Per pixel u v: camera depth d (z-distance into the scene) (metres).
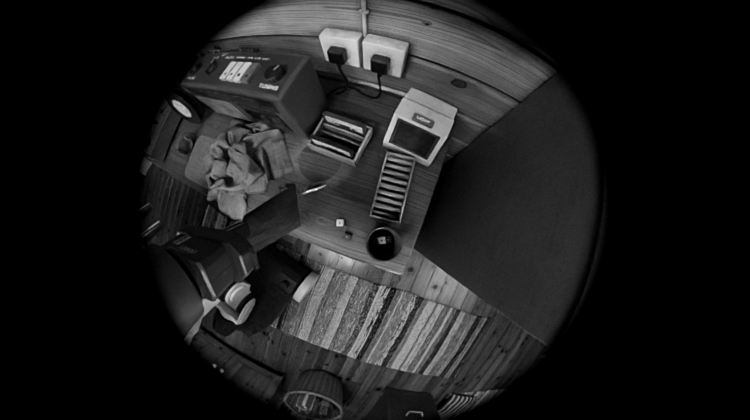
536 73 0.237
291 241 1.191
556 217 0.177
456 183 0.585
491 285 0.254
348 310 1.154
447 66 0.334
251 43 0.382
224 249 0.170
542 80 0.243
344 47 0.330
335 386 0.993
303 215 0.463
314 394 0.830
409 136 0.411
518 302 0.186
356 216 0.463
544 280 0.162
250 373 0.930
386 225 0.461
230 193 0.451
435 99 0.401
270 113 0.352
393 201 0.443
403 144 0.430
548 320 0.129
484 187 0.396
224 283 0.164
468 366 1.116
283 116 0.352
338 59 0.345
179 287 0.107
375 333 1.141
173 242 0.153
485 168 0.418
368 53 0.334
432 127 0.383
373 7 0.238
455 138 0.625
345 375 1.117
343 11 0.258
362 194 0.466
